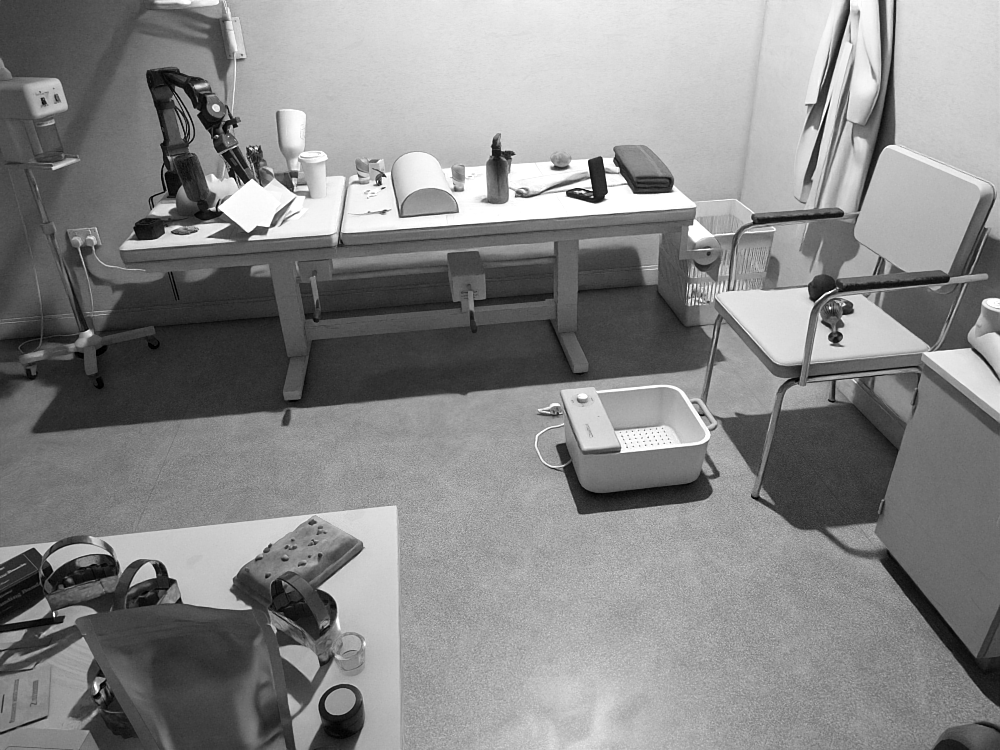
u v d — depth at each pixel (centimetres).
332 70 283.3
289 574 78.3
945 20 196.4
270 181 266.9
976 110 188.8
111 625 59.6
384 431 250.1
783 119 286.8
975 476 152.9
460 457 236.4
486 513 213.2
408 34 280.4
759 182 311.8
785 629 174.7
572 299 288.7
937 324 211.2
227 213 228.4
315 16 273.3
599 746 151.1
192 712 63.3
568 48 290.4
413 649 173.3
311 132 293.6
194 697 62.9
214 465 236.7
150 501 222.3
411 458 236.7
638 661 168.5
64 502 223.0
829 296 180.1
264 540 96.6
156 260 231.1
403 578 192.6
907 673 163.3
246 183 234.5
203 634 61.7
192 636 61.6
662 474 214.8
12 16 260.4
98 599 88.7
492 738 153.4
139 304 319.8
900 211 204.3
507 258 331.4
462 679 165.9
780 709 156.9
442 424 252.6
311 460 237.4
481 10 279.5
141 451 244.4
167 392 276.2
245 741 65.3
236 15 269.7
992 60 182.0
